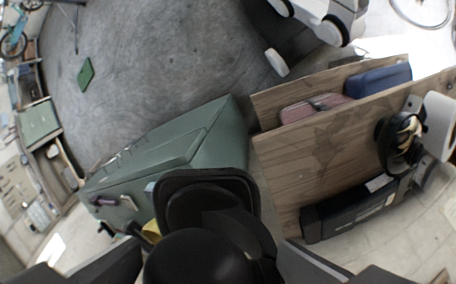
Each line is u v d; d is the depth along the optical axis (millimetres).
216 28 890
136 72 1068
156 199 139
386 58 457
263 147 255
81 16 779
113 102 1209
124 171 380
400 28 546
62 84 1168
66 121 1431
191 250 62
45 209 1009
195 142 338
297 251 59
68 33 851
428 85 132
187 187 134
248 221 122
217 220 136
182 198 134
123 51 990
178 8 832
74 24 810
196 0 801
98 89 1162
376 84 384
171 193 137
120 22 868
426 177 167
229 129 656
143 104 1187
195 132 403
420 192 195
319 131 231
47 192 963
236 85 1052
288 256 64
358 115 207
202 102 1131
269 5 659
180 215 137
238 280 53
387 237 197
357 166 249
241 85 1048
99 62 1035
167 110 1188
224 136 557
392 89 179
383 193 207
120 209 426
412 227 154
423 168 186
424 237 102
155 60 1018
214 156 413
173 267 51
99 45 957
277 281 63
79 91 1192
